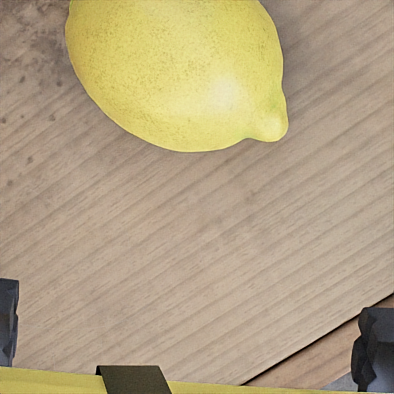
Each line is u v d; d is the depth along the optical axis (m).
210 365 0.458
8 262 0.481
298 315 0.445
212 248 0.454
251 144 0.446
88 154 0.467
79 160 0.468
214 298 0.455
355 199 0.435
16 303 0.211
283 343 0.448
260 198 0.446
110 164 0.464
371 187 0.433
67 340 0.476
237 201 0.449
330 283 0.441
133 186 0.462
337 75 0.434
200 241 0.455
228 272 0.453
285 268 0.446
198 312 0.458
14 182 0.478
